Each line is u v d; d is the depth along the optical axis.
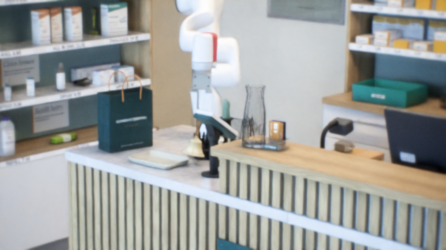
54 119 5.506
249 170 3.230
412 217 2.812
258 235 3.247
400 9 4.847
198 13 3.750
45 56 5.389
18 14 5.217
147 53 5.618
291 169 3.047
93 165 3.755
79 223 3.908
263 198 3.191
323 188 3.014
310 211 3.065
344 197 2.993
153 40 5.981
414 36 5.007
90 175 3.789
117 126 3.825
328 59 5.517
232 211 3.298
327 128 3.311
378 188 2.836
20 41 5.224
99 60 5.673
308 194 3.059
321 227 3.037
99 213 3.790
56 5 5.387
